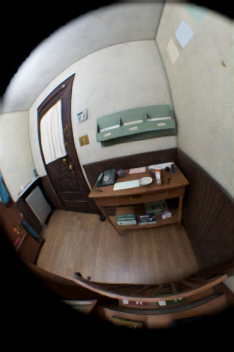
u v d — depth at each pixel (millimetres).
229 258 180
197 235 712
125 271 519
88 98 788
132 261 681
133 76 768
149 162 1161
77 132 926
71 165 1071
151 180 858
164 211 1066
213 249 382
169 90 880
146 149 1114
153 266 611
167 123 937
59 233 739
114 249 831
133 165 1155
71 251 534
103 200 799
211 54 134
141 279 423
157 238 1011
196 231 748
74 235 865
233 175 332
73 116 832
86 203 1339
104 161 1092
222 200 405
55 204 1304
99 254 694
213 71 217
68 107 742
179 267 546
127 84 806
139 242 968
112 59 583
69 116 800
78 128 910
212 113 397
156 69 747
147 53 604
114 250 815
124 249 851
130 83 805
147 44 499
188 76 442
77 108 804
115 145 1059
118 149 1079
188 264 555
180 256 696
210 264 326
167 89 874
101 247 819
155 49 567
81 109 825
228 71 138
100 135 905
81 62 442
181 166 1090
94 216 1378
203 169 619
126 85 810
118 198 798
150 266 613
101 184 861
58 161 1012
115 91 822
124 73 732
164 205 1224
